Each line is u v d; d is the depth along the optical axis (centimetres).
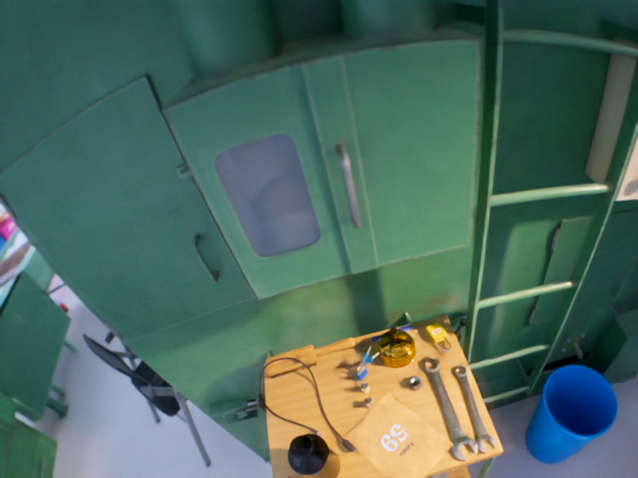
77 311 262.3
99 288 61.6
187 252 63.5
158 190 50.9
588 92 54.4
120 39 27.9
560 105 56.7
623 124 50.3
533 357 144.4
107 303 65.5
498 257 90.7
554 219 83.3
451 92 34.4
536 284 104.2
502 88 52.6
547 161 68.1
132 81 34.5
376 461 77.0
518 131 60.9
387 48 28.7
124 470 177.0
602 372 151.0
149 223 55.2
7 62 18.7
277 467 77.9
